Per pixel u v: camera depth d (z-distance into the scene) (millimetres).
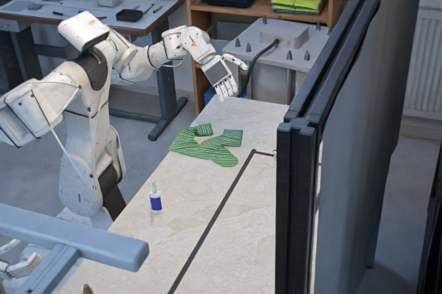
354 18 848
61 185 1921
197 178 1970
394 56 1329
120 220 1814
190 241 1718
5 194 3173
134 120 3743
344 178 807
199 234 1741
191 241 1718
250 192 1893
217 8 3124
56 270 349
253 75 2637
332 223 802
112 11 3283
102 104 1818
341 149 742
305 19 2964
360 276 1525
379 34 947
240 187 1917
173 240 1726
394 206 2915
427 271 1871
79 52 1628
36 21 3307
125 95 4026
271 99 2628
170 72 3557
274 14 3014
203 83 3563
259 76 2602
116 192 2051
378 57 986
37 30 4109
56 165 3374
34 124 1565
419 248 2666
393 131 1803
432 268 1880
